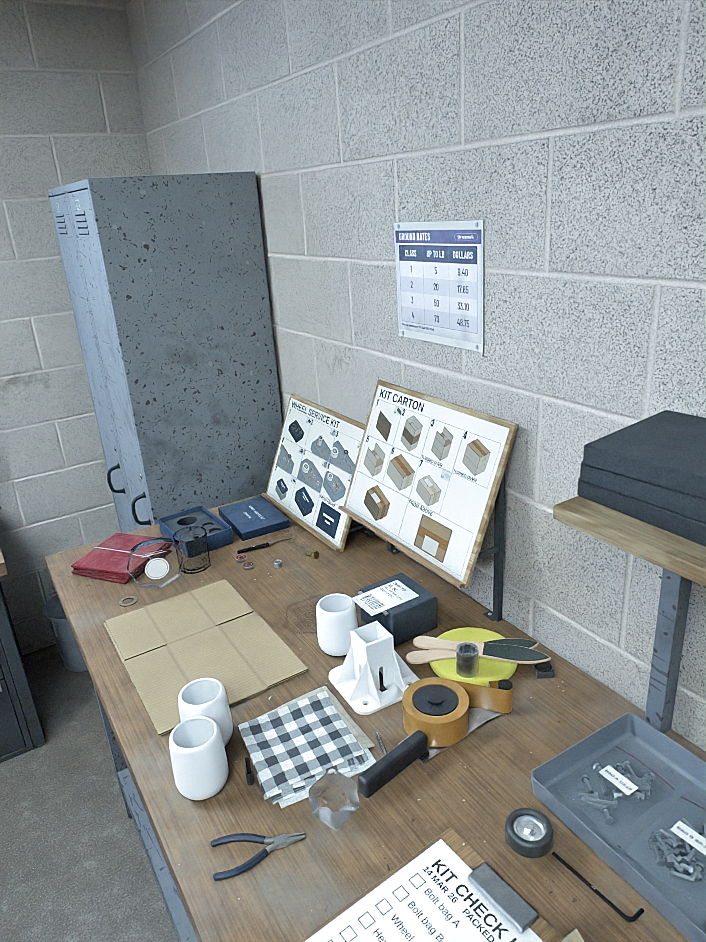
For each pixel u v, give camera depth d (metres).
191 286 1.819
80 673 2.730
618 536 0.734
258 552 1.704
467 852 0.891
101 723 2.454
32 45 2.290
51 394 2.636
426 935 0.795
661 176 0.877
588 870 0.861
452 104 1.161
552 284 1.074
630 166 0.910
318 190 1.601
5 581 2.746
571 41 0.939
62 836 2.016
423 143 1.248
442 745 1.059
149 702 1.198
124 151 2.529
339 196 1.531
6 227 2.398
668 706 1.045
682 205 0.863
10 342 2.508
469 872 0.865
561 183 1.011
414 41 1.202
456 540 1.281
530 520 1.255
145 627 1.415
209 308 1.863
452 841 0.908
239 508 1.904
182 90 2.147
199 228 1.787
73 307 2.204
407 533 1.398
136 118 2.518
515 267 1.132
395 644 1.310
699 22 0.792
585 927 0.796
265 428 2.062
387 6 1.241
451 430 1.328
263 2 1.601
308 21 1.463
